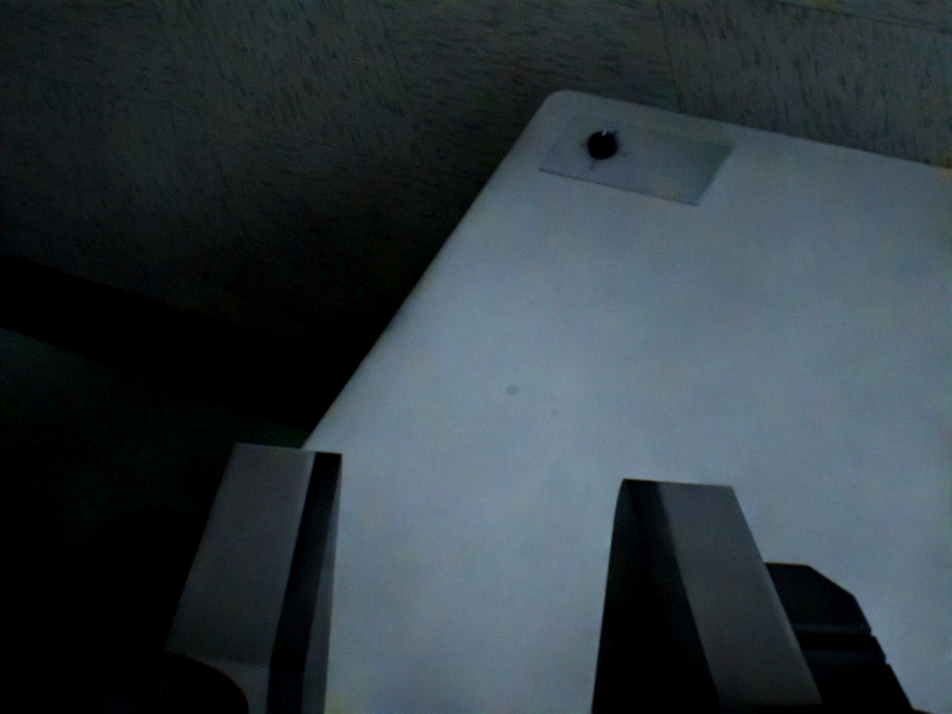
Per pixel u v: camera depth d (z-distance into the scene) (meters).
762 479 1.408
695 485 0.123
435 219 2.071
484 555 1.405
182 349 2.441
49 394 2.434
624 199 1.640
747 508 1.392
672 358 1.506
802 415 1.443
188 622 0.092
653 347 1.518
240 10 1.978
